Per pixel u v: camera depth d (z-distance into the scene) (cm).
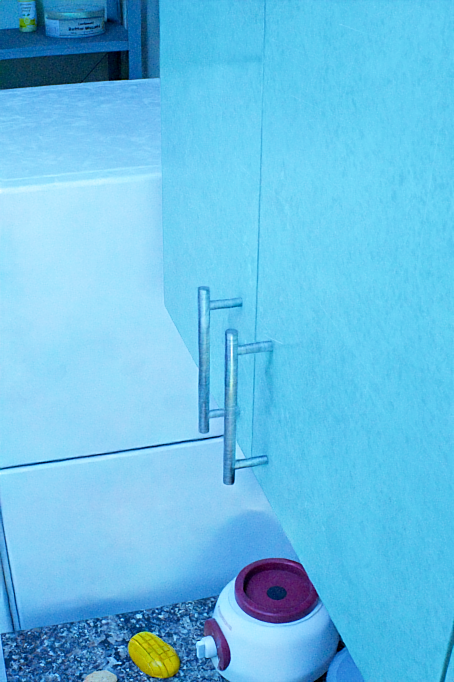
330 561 76.0
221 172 92.7
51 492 145.1
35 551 149.9
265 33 74.4
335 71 61.9
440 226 51.0
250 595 141.0
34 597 154.7
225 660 138.2
